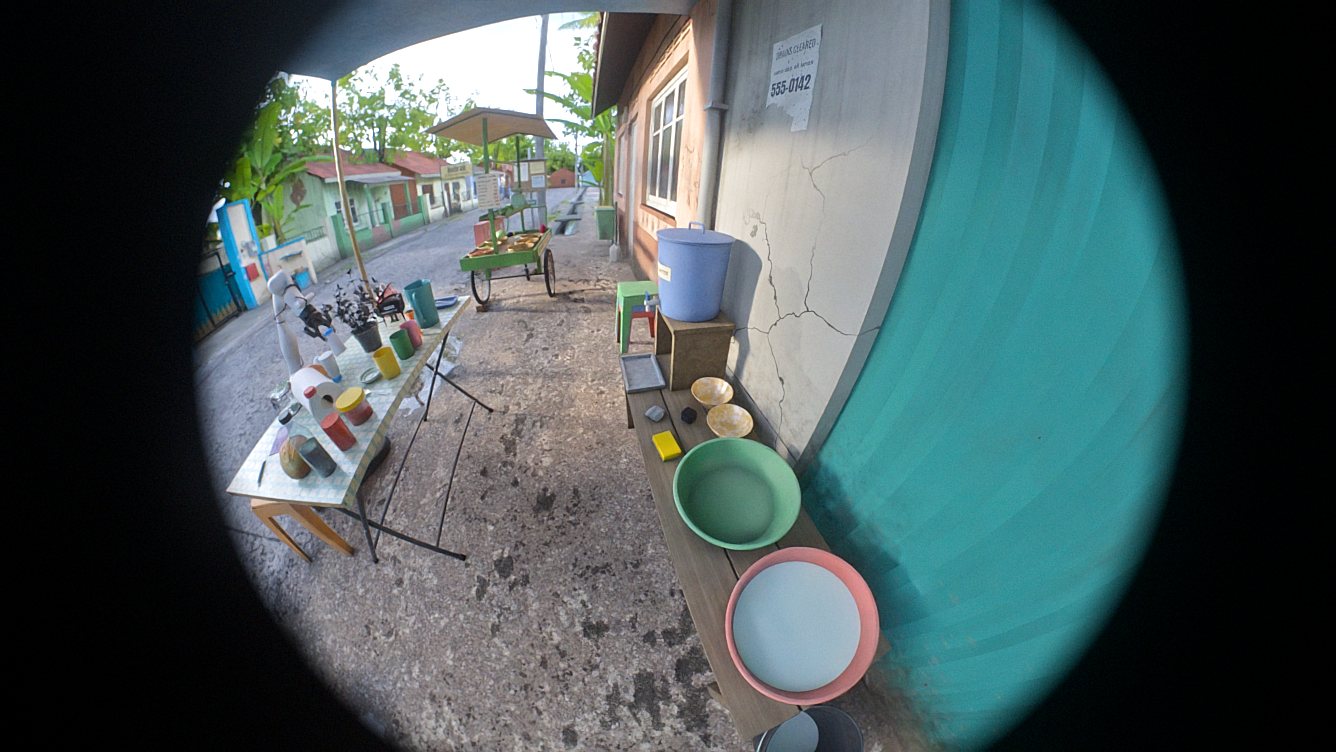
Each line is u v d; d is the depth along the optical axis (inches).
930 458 19.06
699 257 36.12
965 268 15.38
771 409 39.06
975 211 13.79
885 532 23.52
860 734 11.26
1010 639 8.06
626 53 90.57
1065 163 6.65
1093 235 6.50
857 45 15.18
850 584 18.99
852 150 20.11
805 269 29.42
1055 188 7.84
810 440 31.87
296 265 113.56
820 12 16.59
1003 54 6.96
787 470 29.42
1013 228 11.44
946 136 13.77
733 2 27.50
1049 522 8.92
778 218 32.33
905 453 22.08
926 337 19.70
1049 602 6.60
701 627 18.70
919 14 9.17
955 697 9.54
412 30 20.37
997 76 8.29
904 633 18.12
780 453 37.34
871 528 25.21
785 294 33.44
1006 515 11.92
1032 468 10.94
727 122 39.07
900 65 12.82
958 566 14.87
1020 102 7.58
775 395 37.83
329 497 12.06
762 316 38.91
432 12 18.21
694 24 42.07
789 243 31.25
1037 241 9.95
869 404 25.95
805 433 32.23
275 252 95.03
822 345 28.45
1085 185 6.01
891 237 18.86
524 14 31.39
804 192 27.23
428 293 35.68
